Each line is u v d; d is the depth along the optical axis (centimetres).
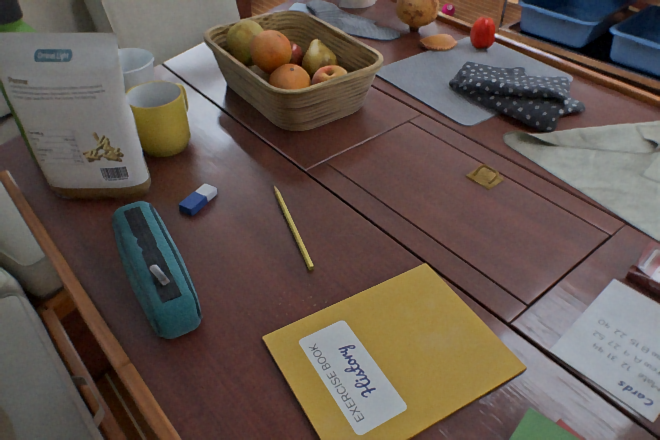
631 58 223.4
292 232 69.2
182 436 49.4
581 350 56.5
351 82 85.5
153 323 55.0
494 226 71.0
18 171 79.6
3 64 62.2
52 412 80.5
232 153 83.3
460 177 79.0
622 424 50.4
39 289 107.9
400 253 67.1
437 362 54.8
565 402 52.1
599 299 61.7
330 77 88.2
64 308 110.4
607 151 84.0
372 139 86.4
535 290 62.7
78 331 117.3
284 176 78.9
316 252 67.2
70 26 144.8
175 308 54.3
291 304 61.0
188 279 57.1
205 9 162.2
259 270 64.9
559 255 67.0
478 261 66.2
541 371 54.6
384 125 89.6
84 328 118.5
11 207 115.3
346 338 57.0
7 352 88.2
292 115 84.4
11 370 85.7
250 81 86.6
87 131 66.5
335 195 76.3
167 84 81.9
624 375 54.3
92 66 62.2
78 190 72.6
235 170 80.0
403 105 94.6
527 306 61.4
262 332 58.1
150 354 56.0
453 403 51.4
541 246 68.2
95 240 68.7
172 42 155.0
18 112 65.0
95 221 71.4
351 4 128.7
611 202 74.7
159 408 50.2
